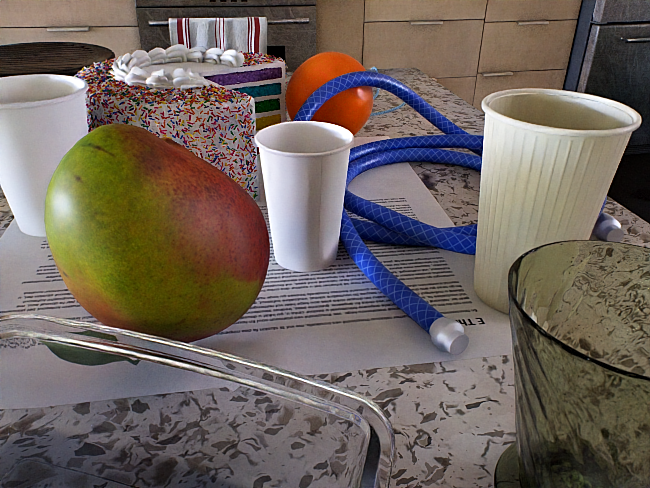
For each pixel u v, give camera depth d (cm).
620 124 35.4
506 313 39.0
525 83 298.5
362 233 47.1
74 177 26.5
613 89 292.6
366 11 263.7
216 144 49.2
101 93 48.7
